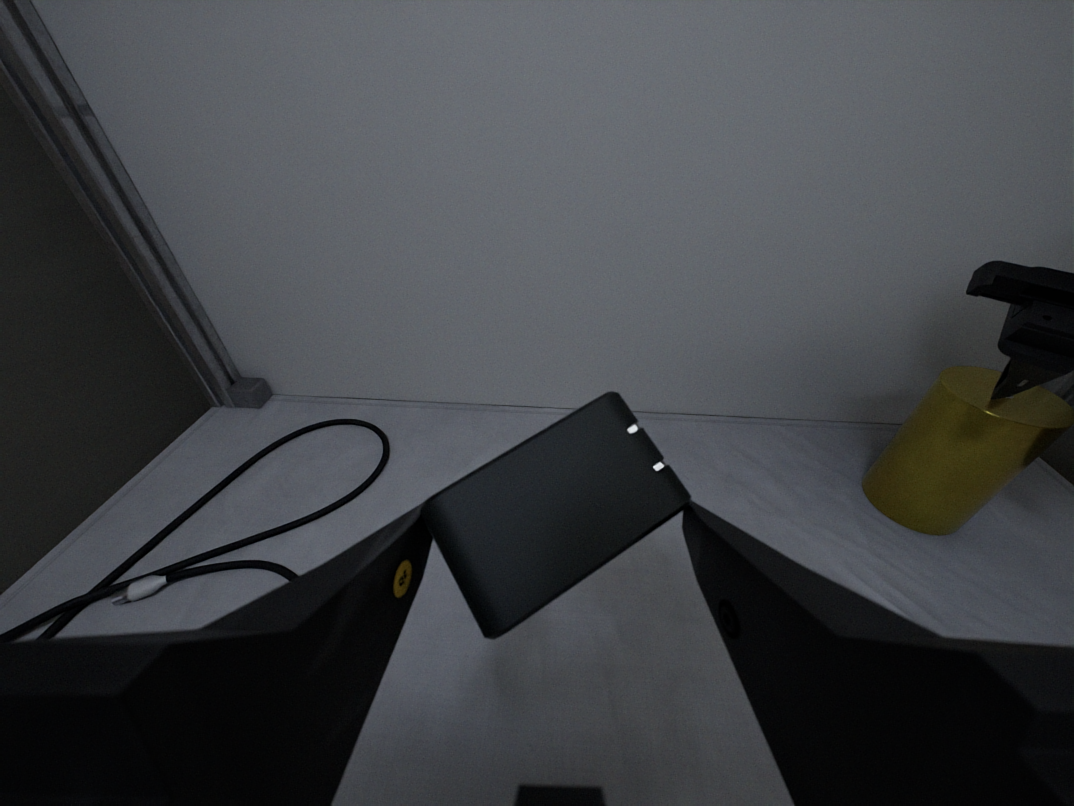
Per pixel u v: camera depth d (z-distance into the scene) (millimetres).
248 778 59
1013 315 216
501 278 387
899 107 287
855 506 371
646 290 384
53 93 301
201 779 52
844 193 322
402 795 221
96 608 299
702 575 107
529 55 284
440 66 292
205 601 303
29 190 581
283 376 483
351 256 385
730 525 102
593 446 110
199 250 392
